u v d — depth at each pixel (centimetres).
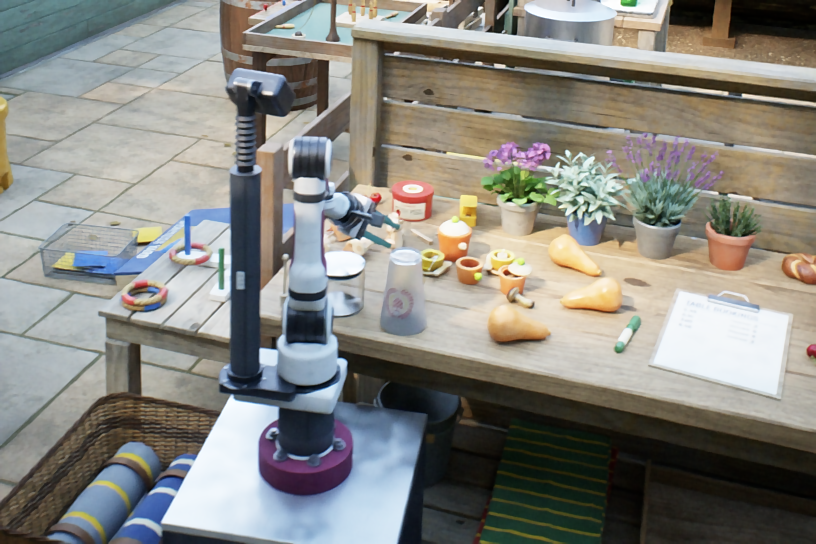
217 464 191.8
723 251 231.8
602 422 198.8
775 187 251.5
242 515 179.6
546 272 229.4
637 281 227.0
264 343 256.2
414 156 278.7
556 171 242.9
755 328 209.3
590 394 190.6
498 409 288.3
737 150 252.4
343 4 484.9
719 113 251.5
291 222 388.9
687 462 274.7
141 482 263.9
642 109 257.0
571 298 213.5
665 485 245.4
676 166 257.7
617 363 196.3
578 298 213.1
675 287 225.0
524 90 265.1
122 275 372.2
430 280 224.2
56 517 256.2
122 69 625.8
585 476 245.4
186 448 273.6
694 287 225.4
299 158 174.1
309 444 186.3
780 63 663.9
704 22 728.0
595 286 212.7
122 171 478.2
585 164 241.5
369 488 186.9
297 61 551.8
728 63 247.8
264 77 174.8
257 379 184.1
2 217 429.5
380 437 200.6
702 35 696.7
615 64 249.8
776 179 251.0
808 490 266.4
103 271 377.4
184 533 177.7
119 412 277.0
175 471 261.0
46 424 302.2
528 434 258.8
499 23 484.3
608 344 202.5
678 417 186.4
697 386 190.2
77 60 640.5
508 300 215.2
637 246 243.1
